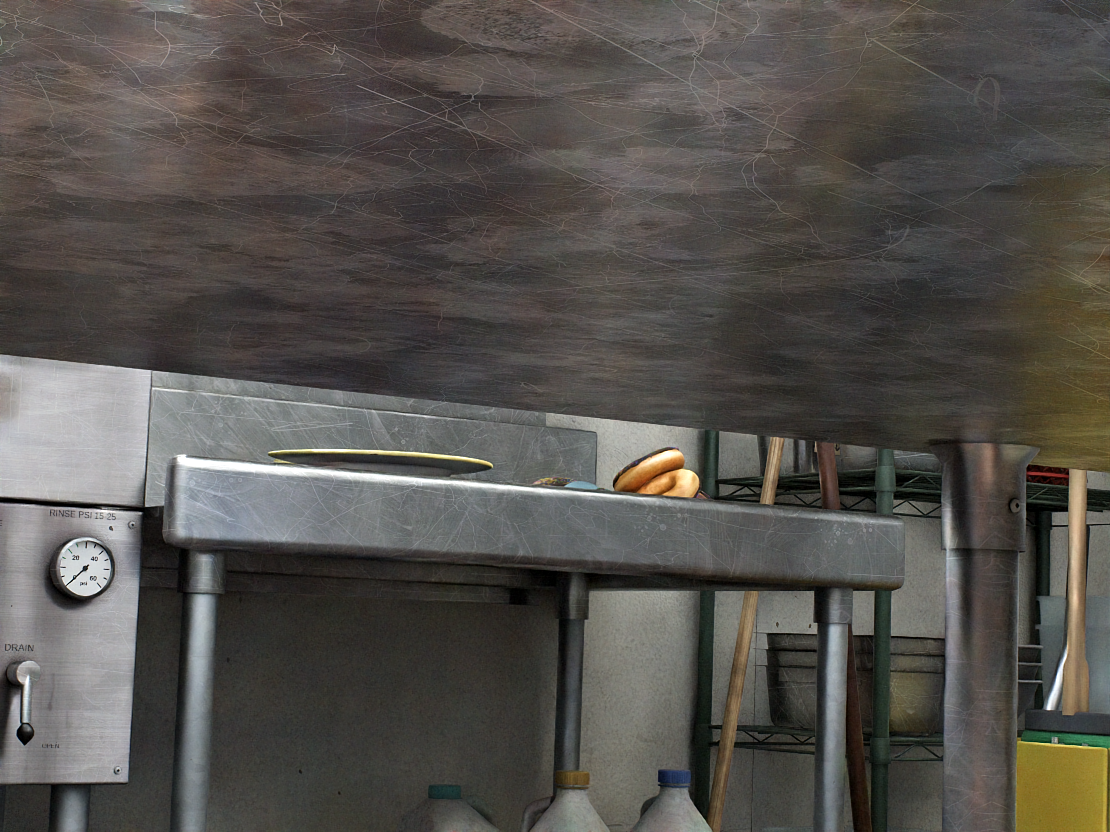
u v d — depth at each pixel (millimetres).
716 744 3587
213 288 813
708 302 804
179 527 2341
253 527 2387
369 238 701
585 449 3519
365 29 462
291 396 3269
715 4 436
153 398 3112
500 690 3438
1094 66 471
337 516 2445
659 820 2955
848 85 493
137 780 3096
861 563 2867
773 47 465
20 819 2999
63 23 467
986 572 1277
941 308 799
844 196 612
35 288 829
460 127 546
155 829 3106
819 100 507
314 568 3235
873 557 2880
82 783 2324
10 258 764
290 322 893
